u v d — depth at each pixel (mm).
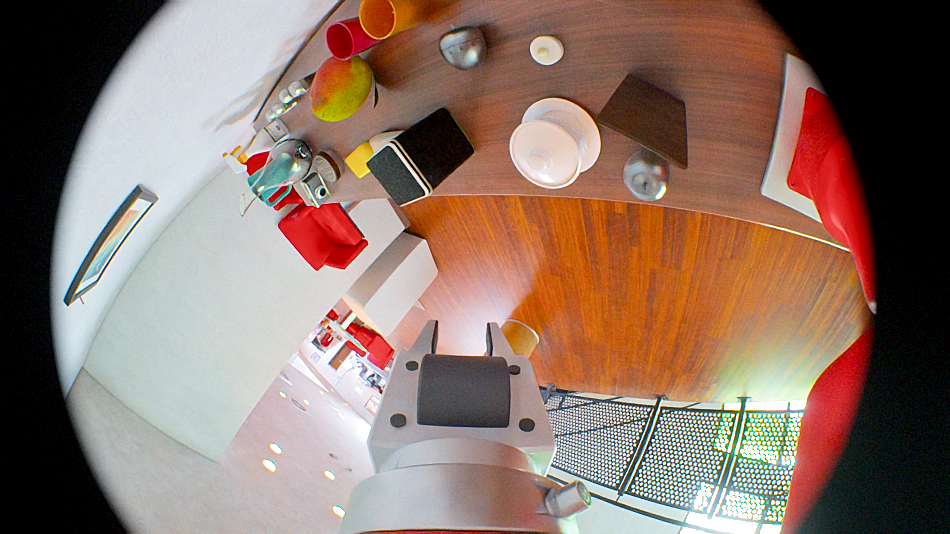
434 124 415
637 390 2543
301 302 2043
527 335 2848
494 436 96
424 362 110
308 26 362
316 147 755
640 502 3408
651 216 1238
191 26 120
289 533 1476
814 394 95
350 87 378
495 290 2721
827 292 653
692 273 1288
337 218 1678
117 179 232
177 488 909
